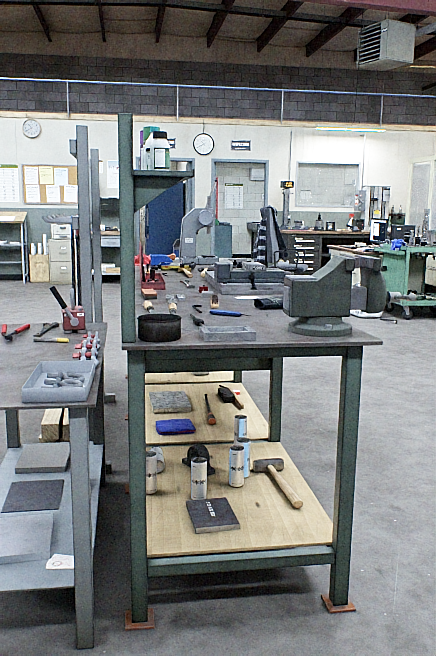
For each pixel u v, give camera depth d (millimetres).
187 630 1919
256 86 15206
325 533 2089
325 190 15962
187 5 12001
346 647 1853
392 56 10054
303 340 1827
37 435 3522
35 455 2656
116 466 3119
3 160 10290
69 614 1986
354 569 2256
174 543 2014
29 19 13309
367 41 10478
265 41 14140
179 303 2490
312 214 11234
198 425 3104
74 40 14423
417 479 3016
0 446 3355
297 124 10864
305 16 12362
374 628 1939
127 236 1705
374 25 10195
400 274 7314
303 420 3832
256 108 15311
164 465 2542
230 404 3441
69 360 2126
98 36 14482
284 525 2138
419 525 2576
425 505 2751
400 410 4047
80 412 1690
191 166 10805
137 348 1729
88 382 1744
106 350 5608
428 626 1951
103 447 2863
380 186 10980
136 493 1850
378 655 1821
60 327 2695
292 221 11205
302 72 15302
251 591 2118
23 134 10258
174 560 1939
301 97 15416
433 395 4384
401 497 2825
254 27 13769
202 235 11016
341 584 2015
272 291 2786
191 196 10905
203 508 2211
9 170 10333
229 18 13248
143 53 14698
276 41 14770
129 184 1679
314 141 10984
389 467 3152
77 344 2225
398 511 2694
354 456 1932
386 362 5309
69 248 10113
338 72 15430
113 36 14529
